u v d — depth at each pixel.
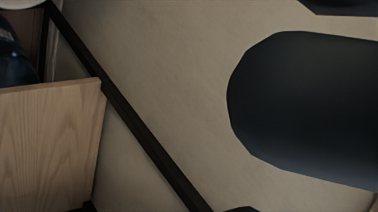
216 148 0.661
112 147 0.950
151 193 0.839
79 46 0.911
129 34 0.826
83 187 0.973
